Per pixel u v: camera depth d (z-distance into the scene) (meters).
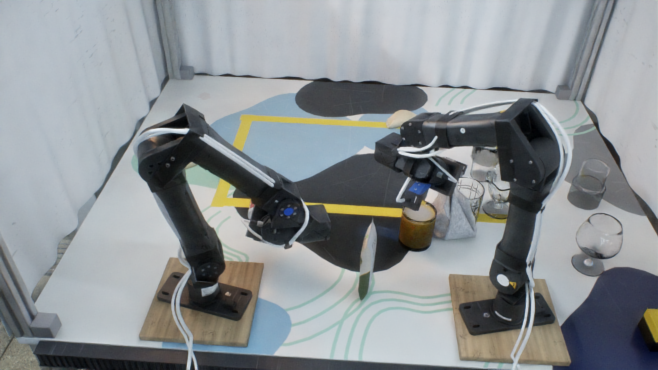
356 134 1.693
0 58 1.022
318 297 1.194
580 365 1.080
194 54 1.928
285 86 1.914
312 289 1.211
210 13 1.822
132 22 1.627
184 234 1.015
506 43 1.854
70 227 1.319
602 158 1.634
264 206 1.023
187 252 1.041
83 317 1.133
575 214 1.433
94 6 1.371
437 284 1.233
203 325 1.109
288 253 1.294
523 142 0.893
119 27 1.526
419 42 1.860
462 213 1.313
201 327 1.105
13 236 1.103
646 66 1.516
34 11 1.117
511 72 1.920
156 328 1.100
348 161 1.584
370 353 1.089
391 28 1.831
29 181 1.158
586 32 1.781
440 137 1.035
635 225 1.406
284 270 1.252
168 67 1.901
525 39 1.838
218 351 1.083
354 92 1.895
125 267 1.244
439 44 1.848
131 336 1.101
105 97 1.482
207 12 1.822
